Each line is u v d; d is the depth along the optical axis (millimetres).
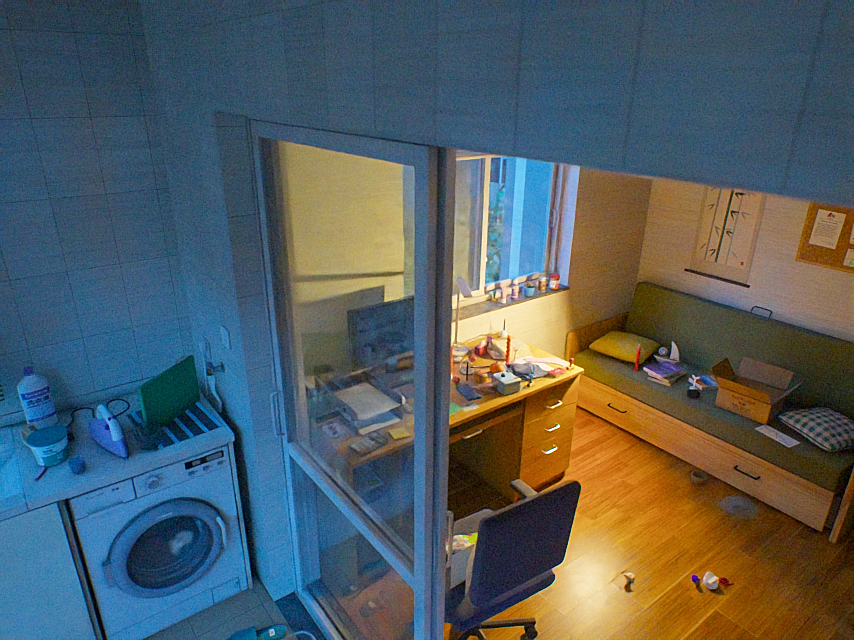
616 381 4046
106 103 2351
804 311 3753
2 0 2069
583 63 781
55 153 2301
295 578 2758
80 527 2224
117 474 2203
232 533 2651
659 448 3936
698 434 3637
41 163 2284
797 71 588
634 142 748
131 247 2573
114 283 2577
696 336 4158
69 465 2238
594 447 3939
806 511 3214
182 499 2456
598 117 781
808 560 3027
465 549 2196
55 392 2570
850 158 569
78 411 2597
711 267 4169
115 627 2444
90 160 2379
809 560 3027
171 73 2194
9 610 2122
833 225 3501
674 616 2701
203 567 2561
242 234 2114
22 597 2135
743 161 648
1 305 2350
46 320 2463
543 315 4107
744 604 2768
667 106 703
